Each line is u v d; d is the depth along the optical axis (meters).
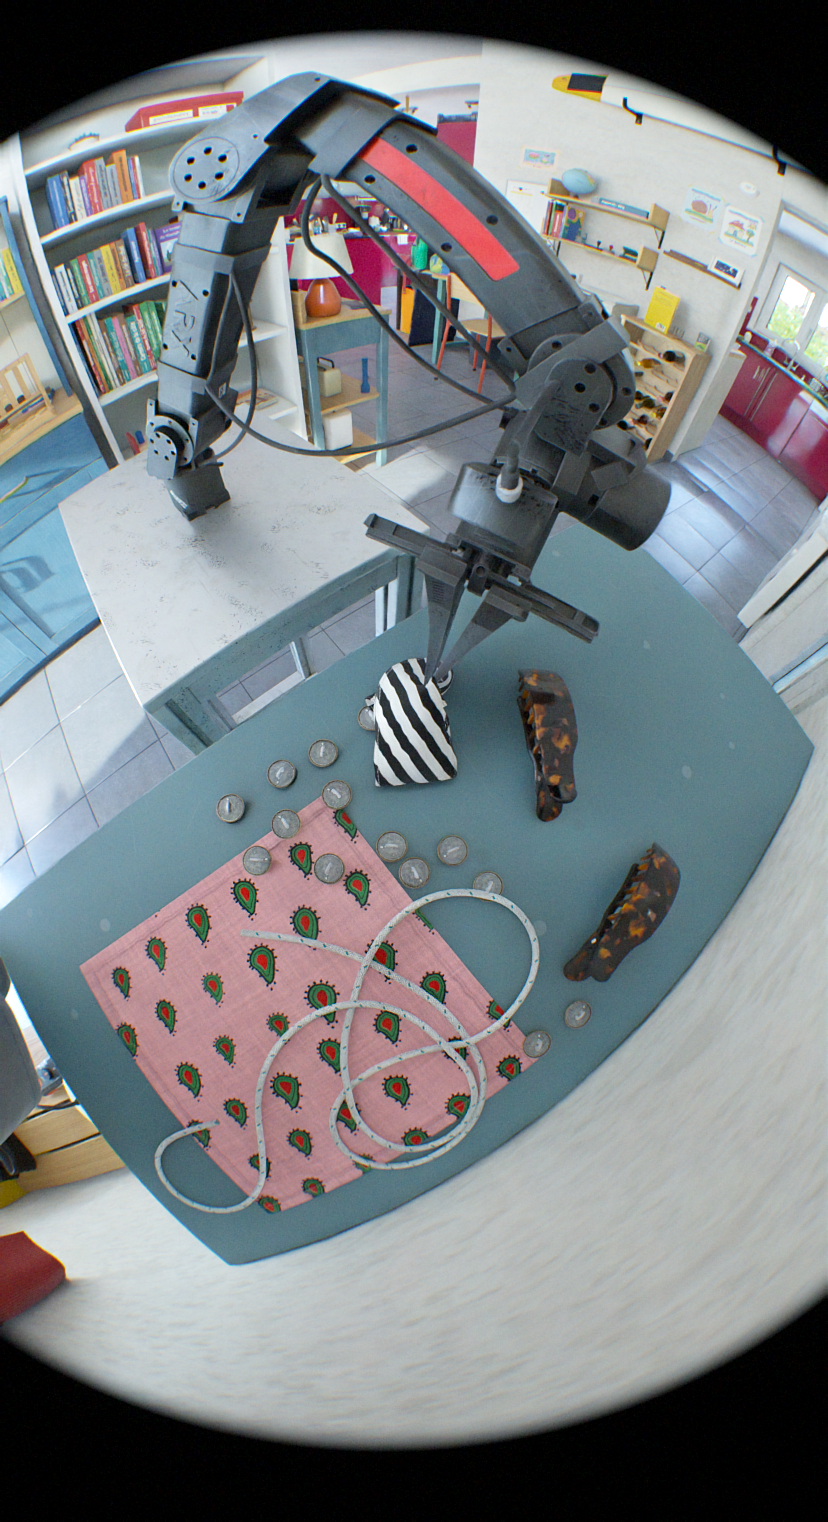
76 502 0.430
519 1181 0.173
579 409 0.171
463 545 0.273
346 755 0.328
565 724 0.289
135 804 0.311
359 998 0.264
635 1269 0.059
